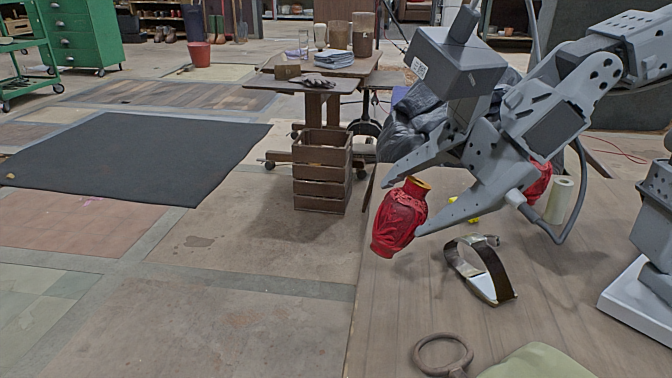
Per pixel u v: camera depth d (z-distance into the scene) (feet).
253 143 9.592
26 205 7.118
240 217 6.820
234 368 4.269
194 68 16.590
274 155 8.166
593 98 0.847
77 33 14.411
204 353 4.432
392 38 23.699
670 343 1.036
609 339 1.073
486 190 0.950
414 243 1.440
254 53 19.440
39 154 8.943
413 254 1.385
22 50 18.713
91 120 10.934
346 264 5.764
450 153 1.056
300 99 12.831
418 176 1.898
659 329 1.047
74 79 14.880
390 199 1.116
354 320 1.126
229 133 10.141
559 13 9.792
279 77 6.864
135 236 6.327
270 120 11.082
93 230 6.463
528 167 0.902
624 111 10.716
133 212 6.938
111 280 5.445
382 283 1.257
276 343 4.554
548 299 1.201
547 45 10.146
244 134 10.094
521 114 0.912
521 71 15.987
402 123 3.940
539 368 0.883
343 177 6.563
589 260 1.362
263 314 4.931
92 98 12.795
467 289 1.236
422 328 1.102
